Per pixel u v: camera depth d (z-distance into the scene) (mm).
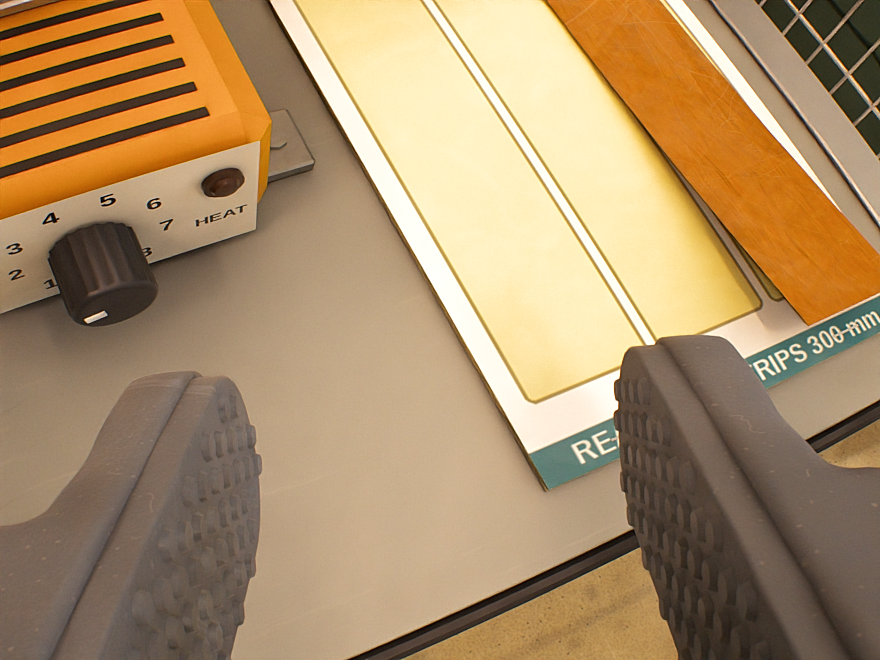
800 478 67
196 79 224
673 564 83
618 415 105
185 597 75
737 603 60
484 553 250
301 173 288
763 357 288
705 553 71
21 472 235
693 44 336
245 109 226
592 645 1086
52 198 211
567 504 260
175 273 267
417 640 237
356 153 292
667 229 301
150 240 245
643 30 335
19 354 248
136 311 234
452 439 262
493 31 322
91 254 218
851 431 288
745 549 61
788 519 63
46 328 253
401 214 285
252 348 262
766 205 302
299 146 285
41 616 58
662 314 287
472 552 249
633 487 98
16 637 56
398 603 240
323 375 262
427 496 254
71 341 252
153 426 85
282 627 232
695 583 75
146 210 230
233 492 96
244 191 244
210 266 269
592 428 267
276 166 280
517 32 324
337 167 291
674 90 323
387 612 239
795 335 294
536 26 327
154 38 227
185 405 90
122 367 252
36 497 233
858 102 817
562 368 273
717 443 75
